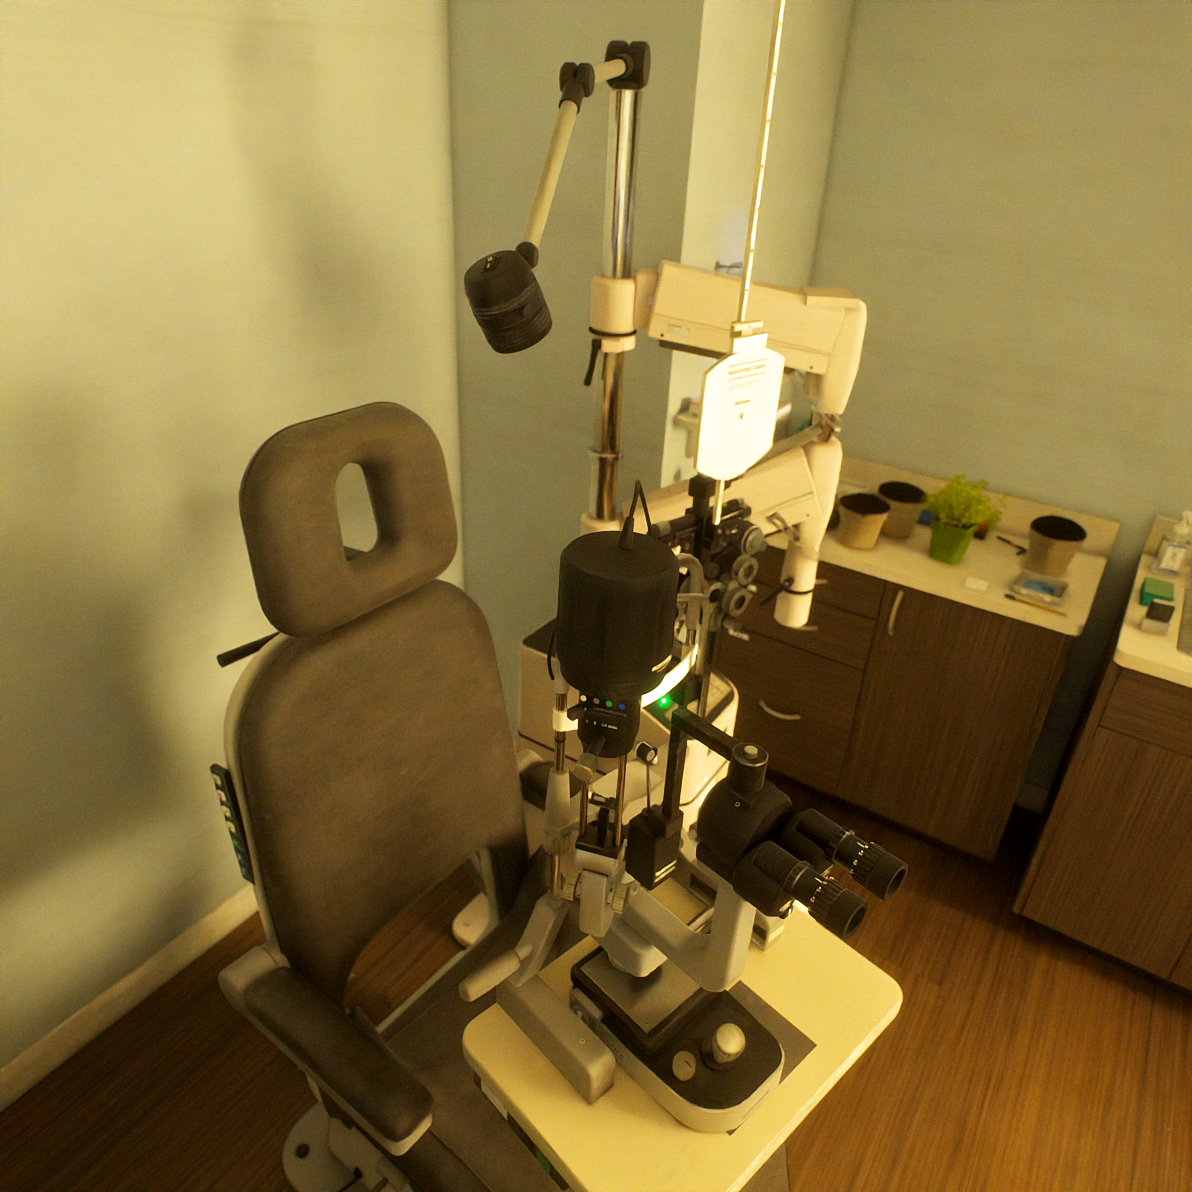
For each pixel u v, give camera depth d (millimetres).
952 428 2440
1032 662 2133
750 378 1248
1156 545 2257
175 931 2079
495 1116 1325
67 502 1556
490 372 2247
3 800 1625
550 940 1067
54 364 1468
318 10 1670
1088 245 2107
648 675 746
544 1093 1009
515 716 2720
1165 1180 1804
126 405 1592
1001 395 2339
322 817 1262
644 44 1335
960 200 2216
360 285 1953
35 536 1528
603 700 779
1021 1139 1862
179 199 1558
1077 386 2234
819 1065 1054
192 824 2022
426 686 1378
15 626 1546
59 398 1491
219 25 1524
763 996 1132
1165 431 2168
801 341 1526
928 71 2147
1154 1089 1972
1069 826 2089
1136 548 2305
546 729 1891
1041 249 2162
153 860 1959
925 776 2417
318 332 1897
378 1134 1126
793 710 2572
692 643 1045
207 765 2006
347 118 1795
